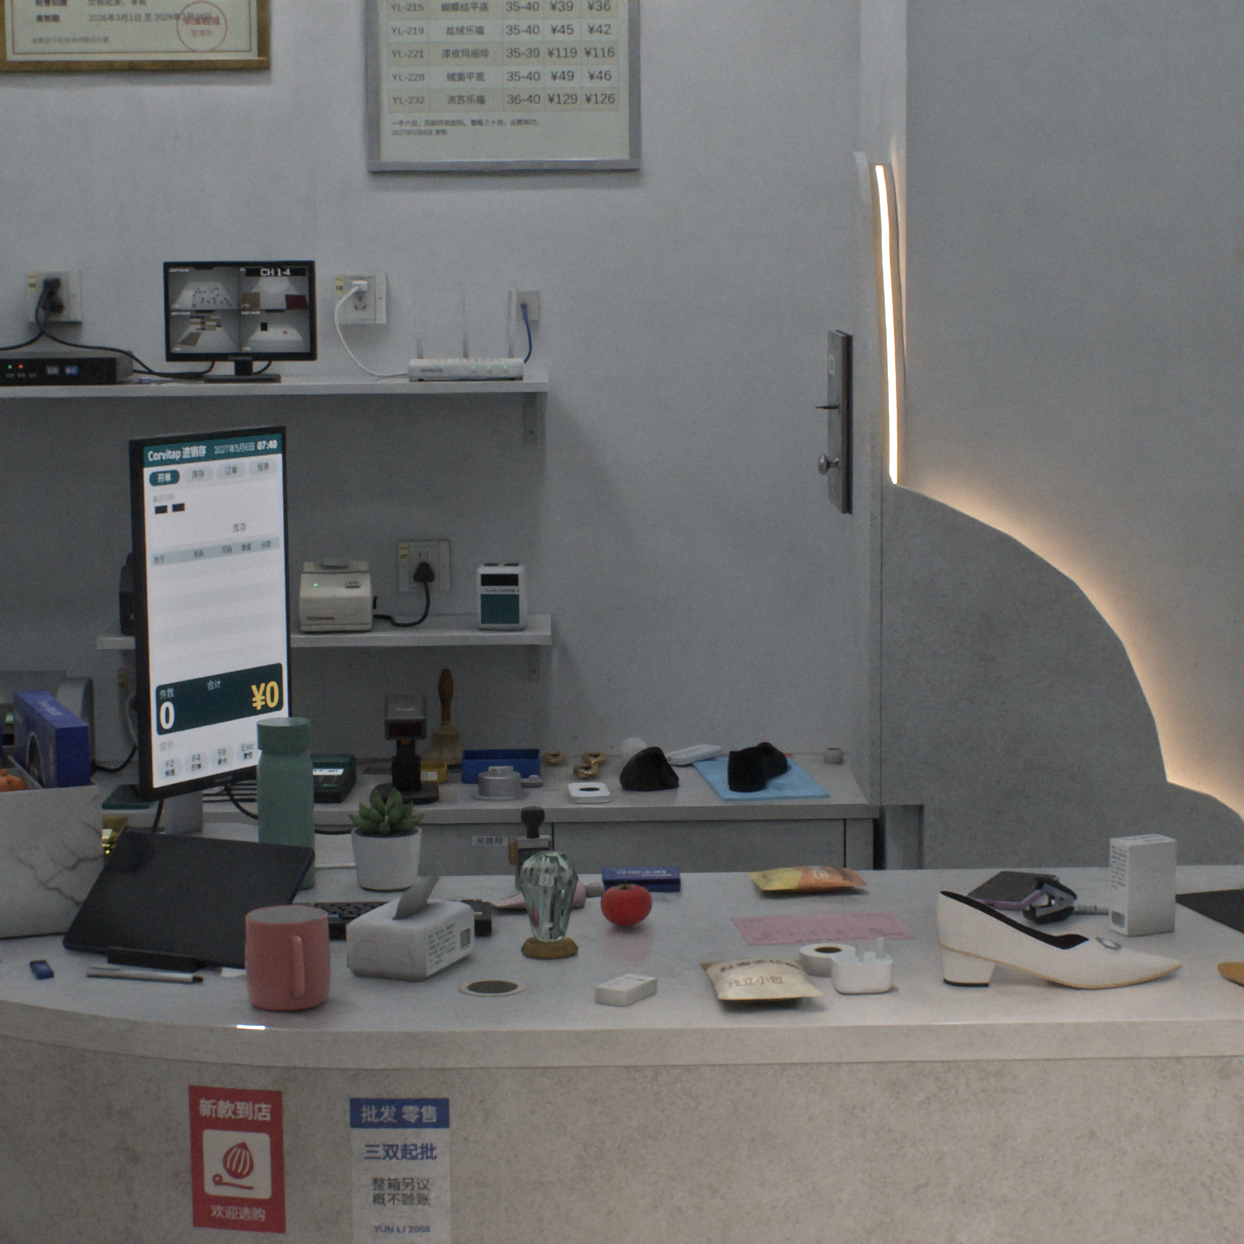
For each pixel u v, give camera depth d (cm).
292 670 509.0
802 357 503.7
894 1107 298.5
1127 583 443.6
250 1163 299.9
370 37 493.3
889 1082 298.2
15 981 316.3
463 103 495.9
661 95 497.2
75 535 504.9
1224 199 436.1
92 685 493.6
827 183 499.8
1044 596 437.7
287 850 329.1
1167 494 441.9
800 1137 298.7
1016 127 433.9
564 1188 298.9
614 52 495.4
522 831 468.9
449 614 506.8
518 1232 299.4
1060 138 434.3
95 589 506.3
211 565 374.6
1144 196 435.8
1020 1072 298.4
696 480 506.2
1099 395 439.6
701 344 503.0
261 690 383.9
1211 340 438.9
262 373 501.9
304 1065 297.5
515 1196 298.9
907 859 448.6
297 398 502.6
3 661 507.6
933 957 323.6
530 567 507.5
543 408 503.9
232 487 376.7
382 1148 298.0
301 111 496.1
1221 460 441.4
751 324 502.8
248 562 380.1
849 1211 299.9
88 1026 303.9
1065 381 439.2
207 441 372.3
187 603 371.5
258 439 379.9
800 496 507.0
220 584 376.2
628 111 496.8
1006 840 442.6
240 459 377.5
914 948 327.7
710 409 504.6
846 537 508.1
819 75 497.3
